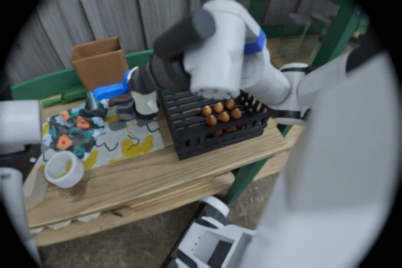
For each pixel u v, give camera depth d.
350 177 0.058
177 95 0.709
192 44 0.202
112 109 0.675
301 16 0.658
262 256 0.073
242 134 0.562
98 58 0.515
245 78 0.299
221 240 0.545
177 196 1.013
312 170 0.073
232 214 1.236
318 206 0.059
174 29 0.201
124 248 1.094
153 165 0.550
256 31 0.250
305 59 0.766
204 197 1.078
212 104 0.702
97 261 1.038
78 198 0.485
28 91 0.652
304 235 0.056
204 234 0.550
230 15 0.210
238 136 0.568
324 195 0.061
